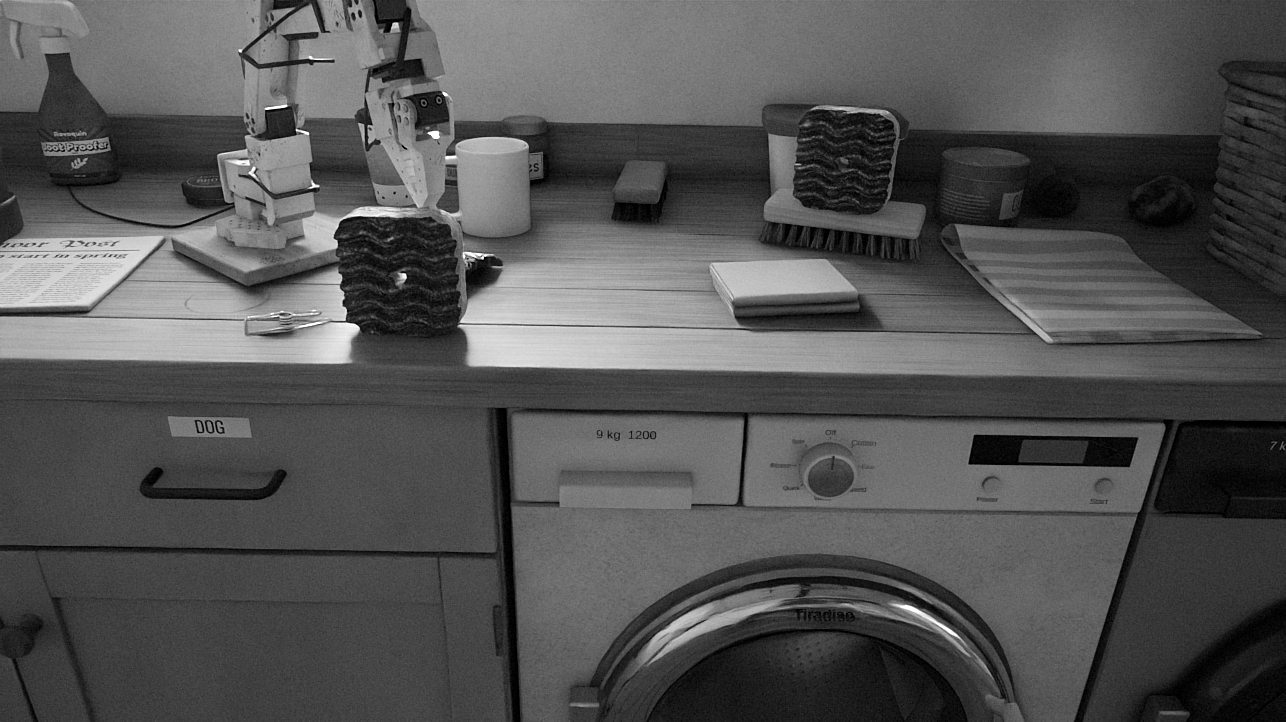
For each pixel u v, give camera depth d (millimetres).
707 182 1287
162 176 1260
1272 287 945
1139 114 1288
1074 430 847
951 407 772
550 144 1287
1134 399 768
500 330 822
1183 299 905
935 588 942
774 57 1255
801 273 899
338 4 742
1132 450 856
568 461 862
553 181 1276
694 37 1244
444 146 771
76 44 1248
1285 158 911
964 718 955
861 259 1012
